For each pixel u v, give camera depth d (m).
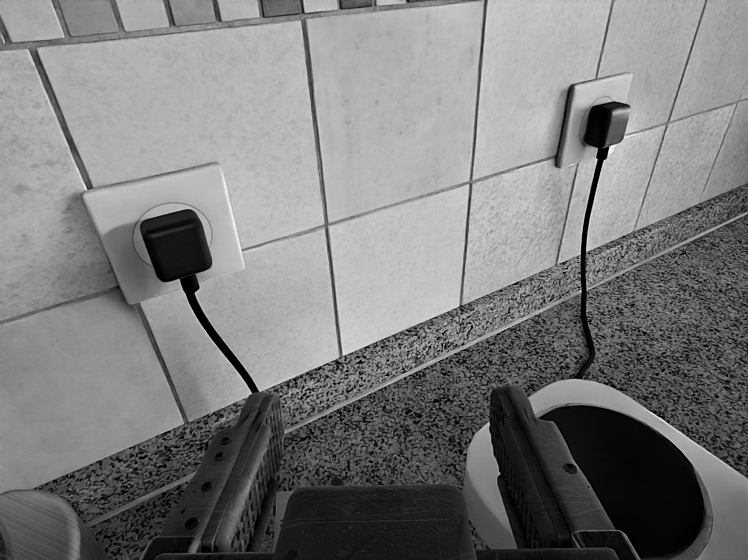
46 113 0.254
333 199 0.373
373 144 0.367
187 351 0.371
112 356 0.341
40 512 0.204
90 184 0.283
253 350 0.405
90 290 0.311
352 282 0.425
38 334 0.308
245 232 0.347
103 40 0.252
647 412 0.386
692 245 0.700
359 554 0.070
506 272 0.537
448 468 0.415
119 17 0.252
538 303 0.579
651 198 0.623
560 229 0.550
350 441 0.442
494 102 0.409
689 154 0.618
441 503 0.079
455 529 0.074
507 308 0.550
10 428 0.329
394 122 0.367
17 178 0.261
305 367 0.447
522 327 0.565
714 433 0.433
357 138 0.357
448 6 0.343
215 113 0.297
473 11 0.355
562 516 0.114
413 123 0.376
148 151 0.288
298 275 0.391
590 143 0.471
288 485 0.408
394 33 0.332
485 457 0.358
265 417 0.161
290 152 0.335
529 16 0.384
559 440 0.140
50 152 0.263
